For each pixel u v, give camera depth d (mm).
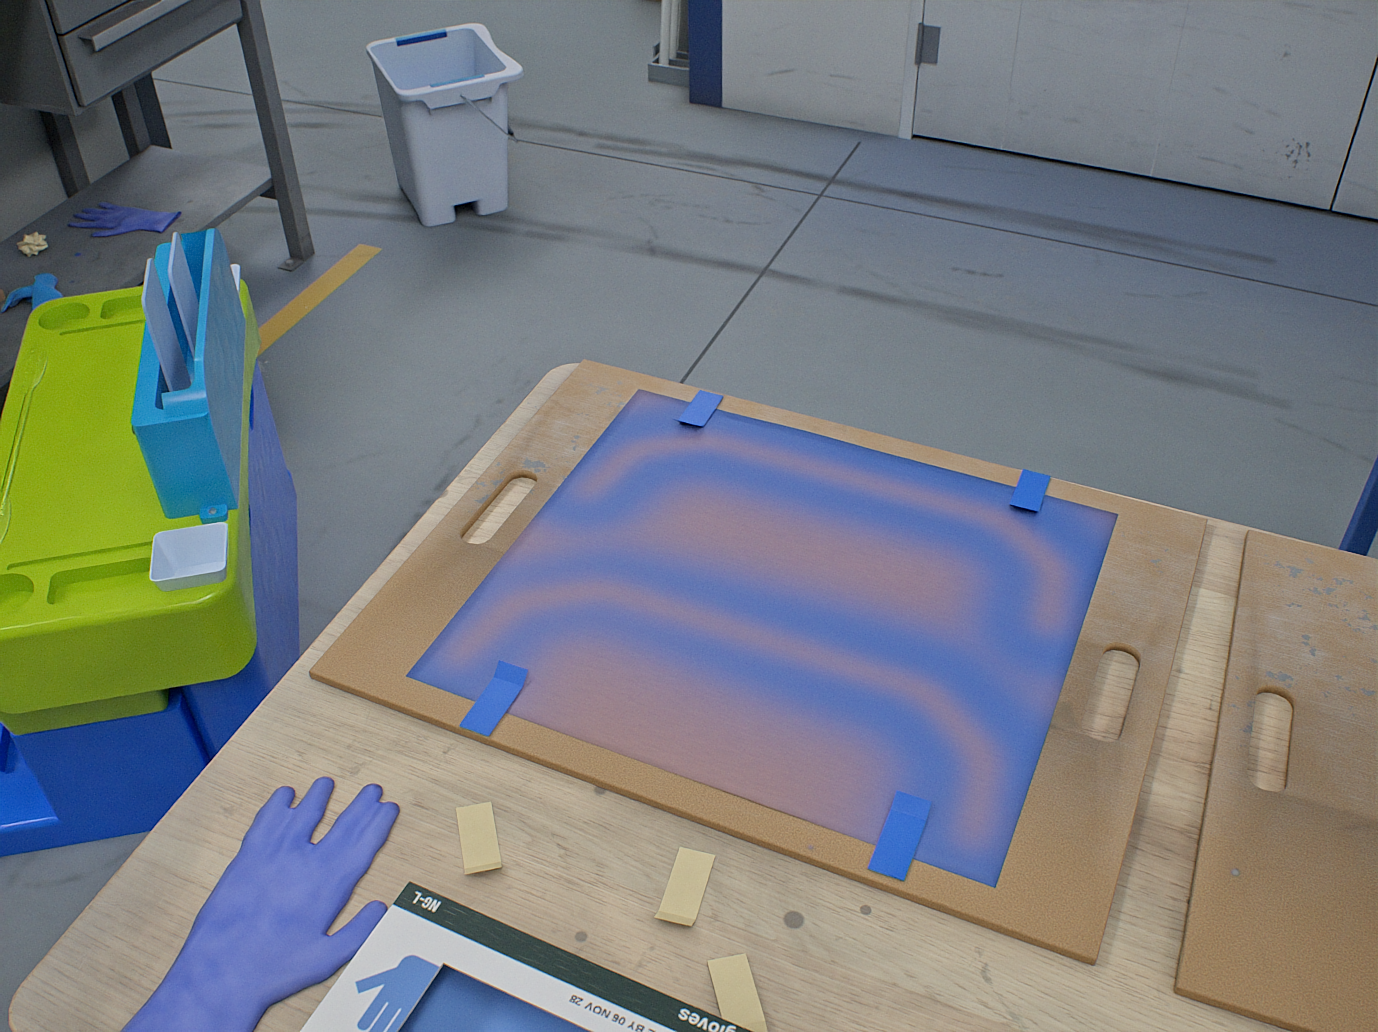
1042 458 2314
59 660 1505
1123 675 972
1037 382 2482
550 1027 742
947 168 3134
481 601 1035
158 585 1496
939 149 3209
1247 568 1040
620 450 1171
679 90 3501
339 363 2588
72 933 832
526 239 2929
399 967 734
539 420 1207
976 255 2831
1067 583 1033
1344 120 2794
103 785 1694
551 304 2726
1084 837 857
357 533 2213
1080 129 3059
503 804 901
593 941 821
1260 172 2943
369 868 865
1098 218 2942
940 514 1097
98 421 1755
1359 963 781
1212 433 2355
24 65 2189
